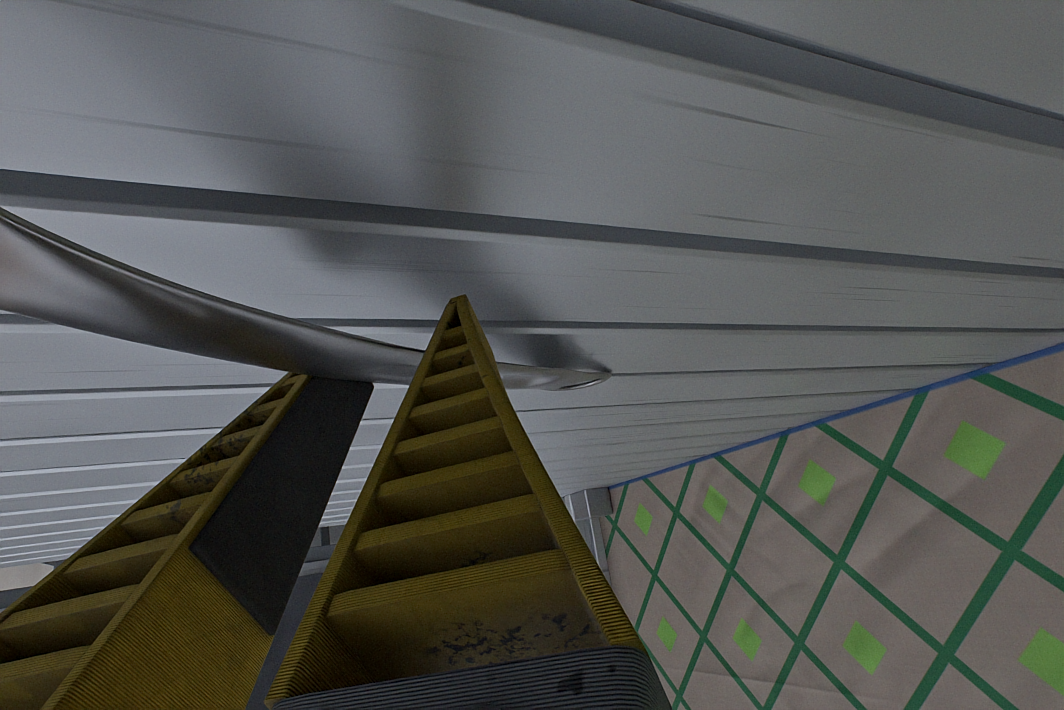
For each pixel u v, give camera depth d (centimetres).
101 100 8.7
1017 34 10.4
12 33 7.5
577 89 9.9
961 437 42.4
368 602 6.6
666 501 71.5
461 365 11.6
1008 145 13.9
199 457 11.6
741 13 9.0
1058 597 37.8
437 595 6.4
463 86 9.5
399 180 11.5
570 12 9.0
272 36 8.1
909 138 12.9
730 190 13.8
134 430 23.9
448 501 8.3
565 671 5.1
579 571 5.9
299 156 10.4
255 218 12.1
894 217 16.4
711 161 12.5
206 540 9.3
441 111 9.9
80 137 9.3
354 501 55.1
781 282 19.8
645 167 12.4
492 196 12.5
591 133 11.1
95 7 7.4
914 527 45.4
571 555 6.1
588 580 5.8
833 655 51.8
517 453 8.0
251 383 20.9
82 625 8.7
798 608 55.0
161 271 13.2
